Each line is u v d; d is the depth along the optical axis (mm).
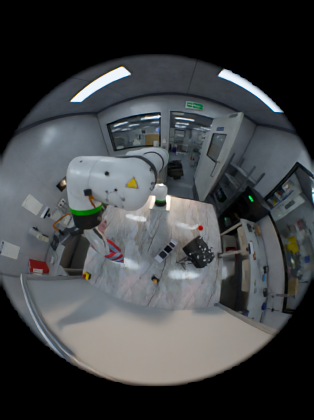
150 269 603
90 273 539
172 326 202
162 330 172
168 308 404
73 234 148
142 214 891
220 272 521
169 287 513
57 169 521
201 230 770
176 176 2328
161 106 518
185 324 207
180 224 816
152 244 720
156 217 866
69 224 783
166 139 1187
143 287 518
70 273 862
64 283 245
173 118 1767
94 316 152
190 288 490
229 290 695
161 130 1008
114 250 387
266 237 466
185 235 752
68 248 987
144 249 697
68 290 215
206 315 251
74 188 99
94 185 97
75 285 317
